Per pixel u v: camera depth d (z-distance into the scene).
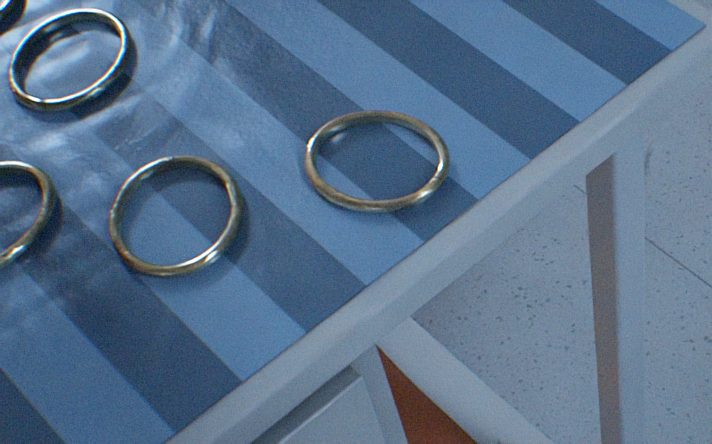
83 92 0.577
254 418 0.486
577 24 0.606
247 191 0.546
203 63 0.595
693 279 1.516
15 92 0.578
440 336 1.474
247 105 0.578
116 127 0.571
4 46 0.606
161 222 0.536
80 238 0.532
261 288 0.514
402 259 0.522
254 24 0.611
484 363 1.450
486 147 0.558
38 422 0.478
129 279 0.518
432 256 0.523
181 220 0.537
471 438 1.113
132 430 0.475
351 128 0.567
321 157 0.557
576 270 1.529
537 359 1.452
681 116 1.681
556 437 1.389
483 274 1.528
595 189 0.682
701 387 1.424
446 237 0.529
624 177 0.665
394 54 0.596
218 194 0.545
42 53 0.602
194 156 0.551
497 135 0.563
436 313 1.495
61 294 0.514
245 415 0.481
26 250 0.526
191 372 0.490
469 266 0.543
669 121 1.676
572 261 1.537
